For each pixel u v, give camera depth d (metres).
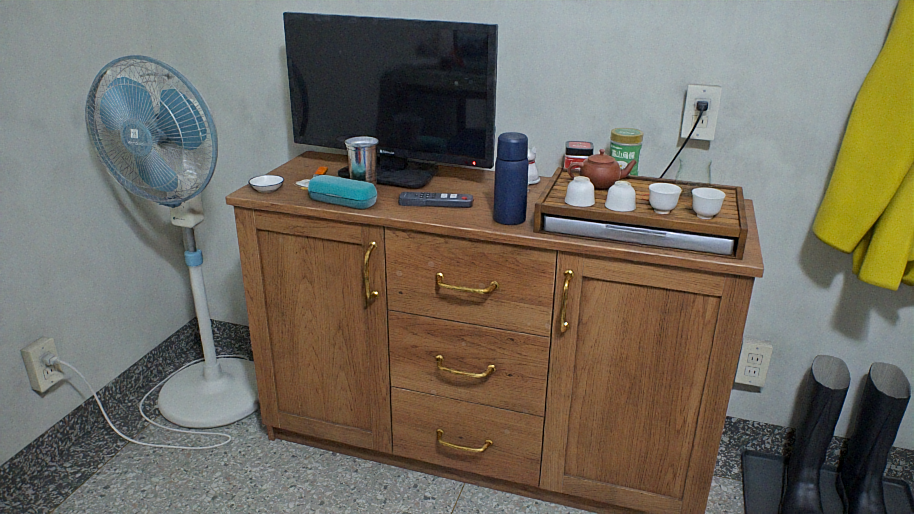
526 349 1.603
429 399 1.748
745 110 1.643
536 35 1.717
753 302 1.824
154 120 1.759
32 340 1.801
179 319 2.361
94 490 1.824
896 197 1.467
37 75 1.707
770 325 1.835
